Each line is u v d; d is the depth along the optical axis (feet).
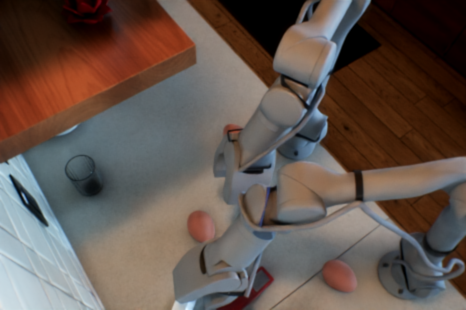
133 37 1.644
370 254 3.094
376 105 7.270
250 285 2.255
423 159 6.764
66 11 1.627
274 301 2.915
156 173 3.377
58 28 1.658
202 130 3.588
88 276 2.968
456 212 1.710
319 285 2.975
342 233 3.168
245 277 2.177
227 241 2.113
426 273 2.572
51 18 1.684
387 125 7.071
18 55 1.585
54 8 1.712
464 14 6.715
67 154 3.443
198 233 2.975
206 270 2.236
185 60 1.671
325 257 3.075
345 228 3.188
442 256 2.310
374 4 8.499
